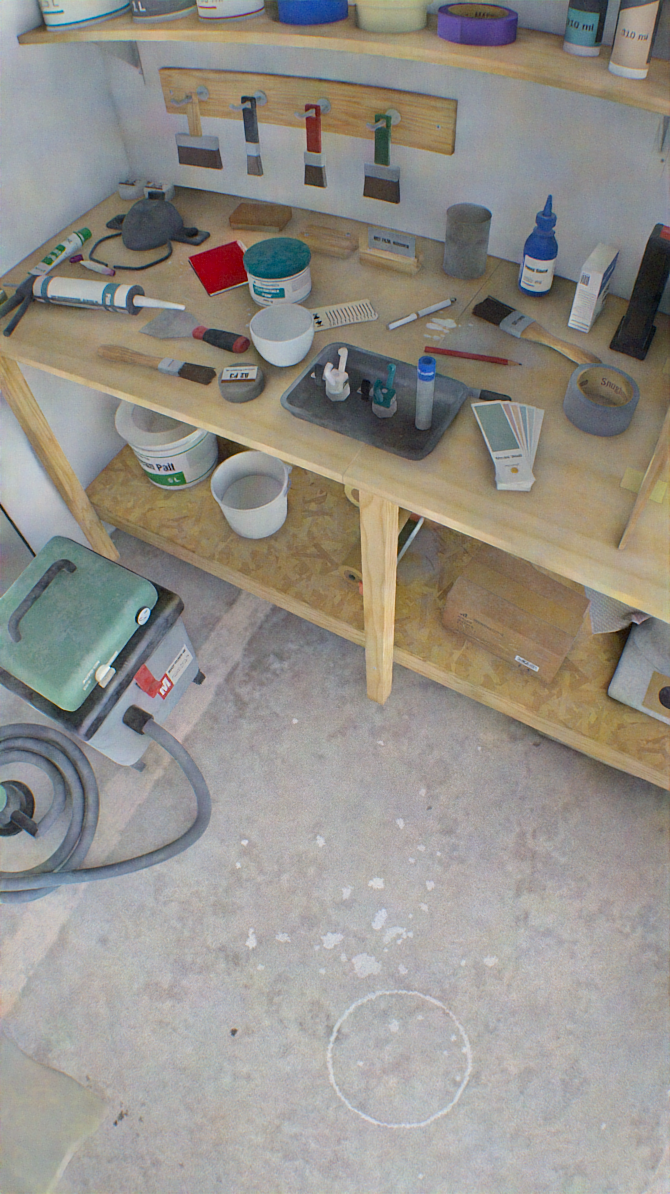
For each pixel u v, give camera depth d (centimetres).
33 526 161.1
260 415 94.1
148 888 143.1
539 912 137.6
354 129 103.0
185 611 178.3
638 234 96.2
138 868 143.0
